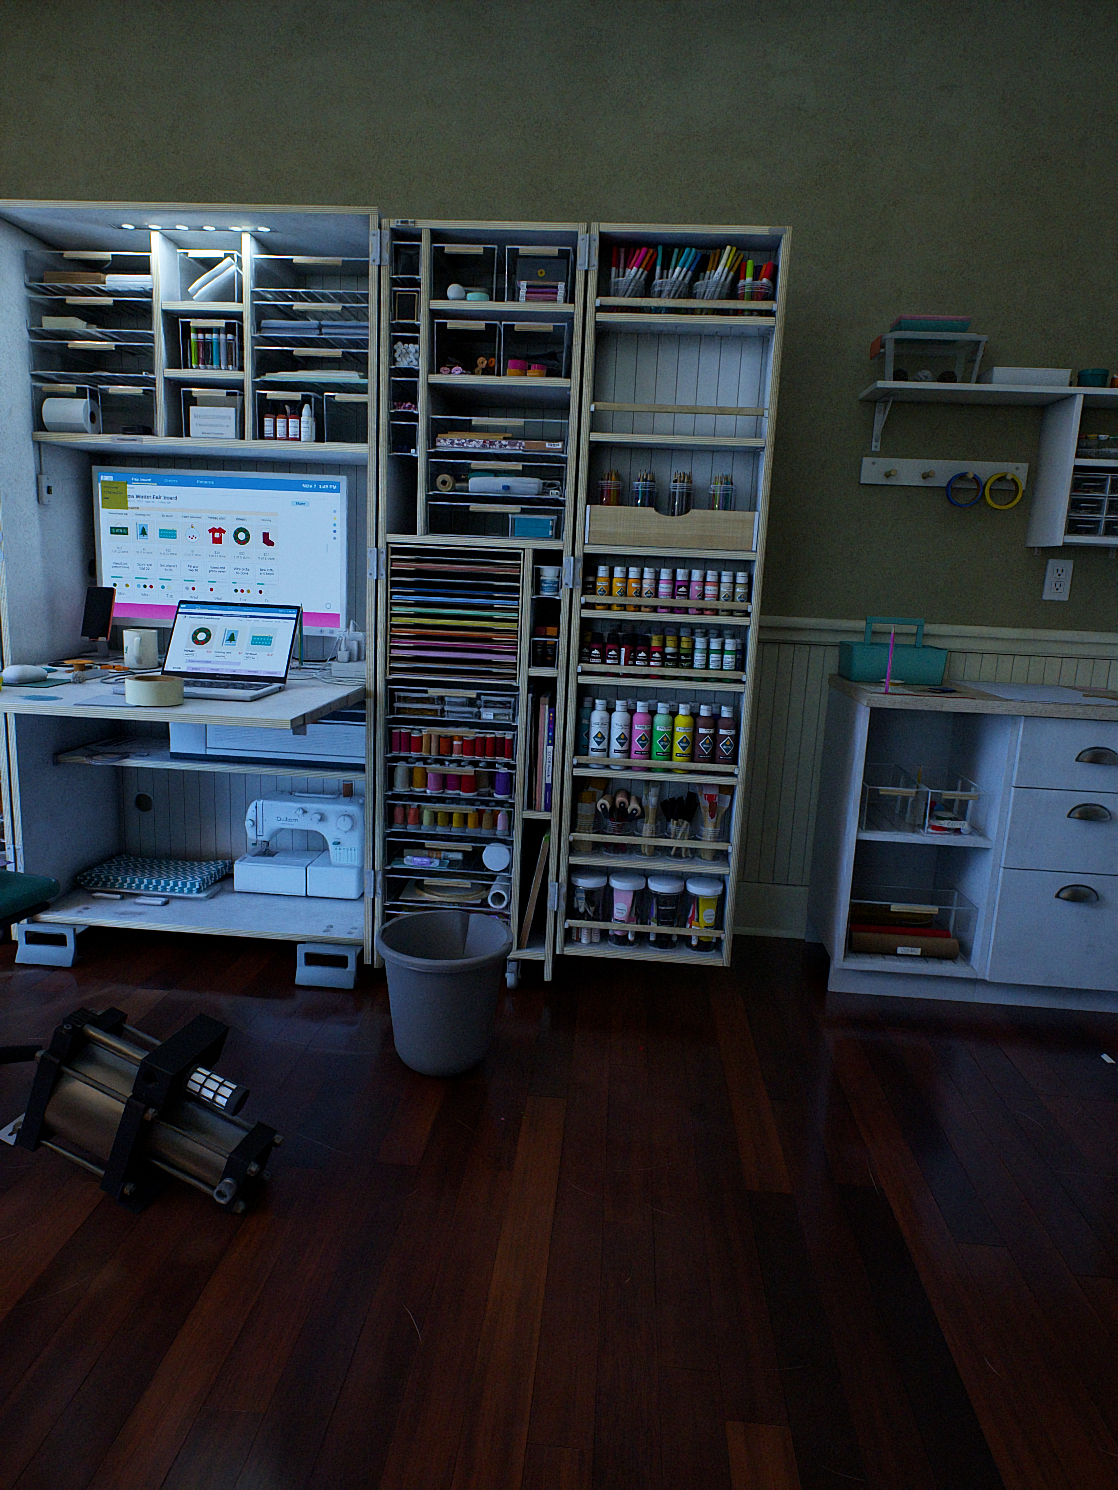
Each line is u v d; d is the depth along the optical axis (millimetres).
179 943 2619
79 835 2712
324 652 2775
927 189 2484
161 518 2614
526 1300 1410
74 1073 1542
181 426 2451
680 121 2501
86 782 2732
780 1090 2013
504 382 2153
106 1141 1541
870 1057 2168
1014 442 2579
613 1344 1337
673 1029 2258
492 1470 1144
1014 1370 1324
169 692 1905
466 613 2263
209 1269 1442
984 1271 1511
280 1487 1112
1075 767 2284
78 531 2620
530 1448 1175
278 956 2564
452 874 2627
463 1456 1160
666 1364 1308
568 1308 1398
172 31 2559
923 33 2419
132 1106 1516
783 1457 1178
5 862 1731
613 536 2196
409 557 2245
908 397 2513
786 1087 2026
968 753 2566
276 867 2702
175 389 2408
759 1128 1872
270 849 2832
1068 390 2361
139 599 2661
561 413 2465
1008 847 2332
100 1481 1109
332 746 2531
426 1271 1458
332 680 2377
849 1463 1174
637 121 2509
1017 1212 1657
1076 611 2646
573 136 2528
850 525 2652
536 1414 1222
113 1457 1139
